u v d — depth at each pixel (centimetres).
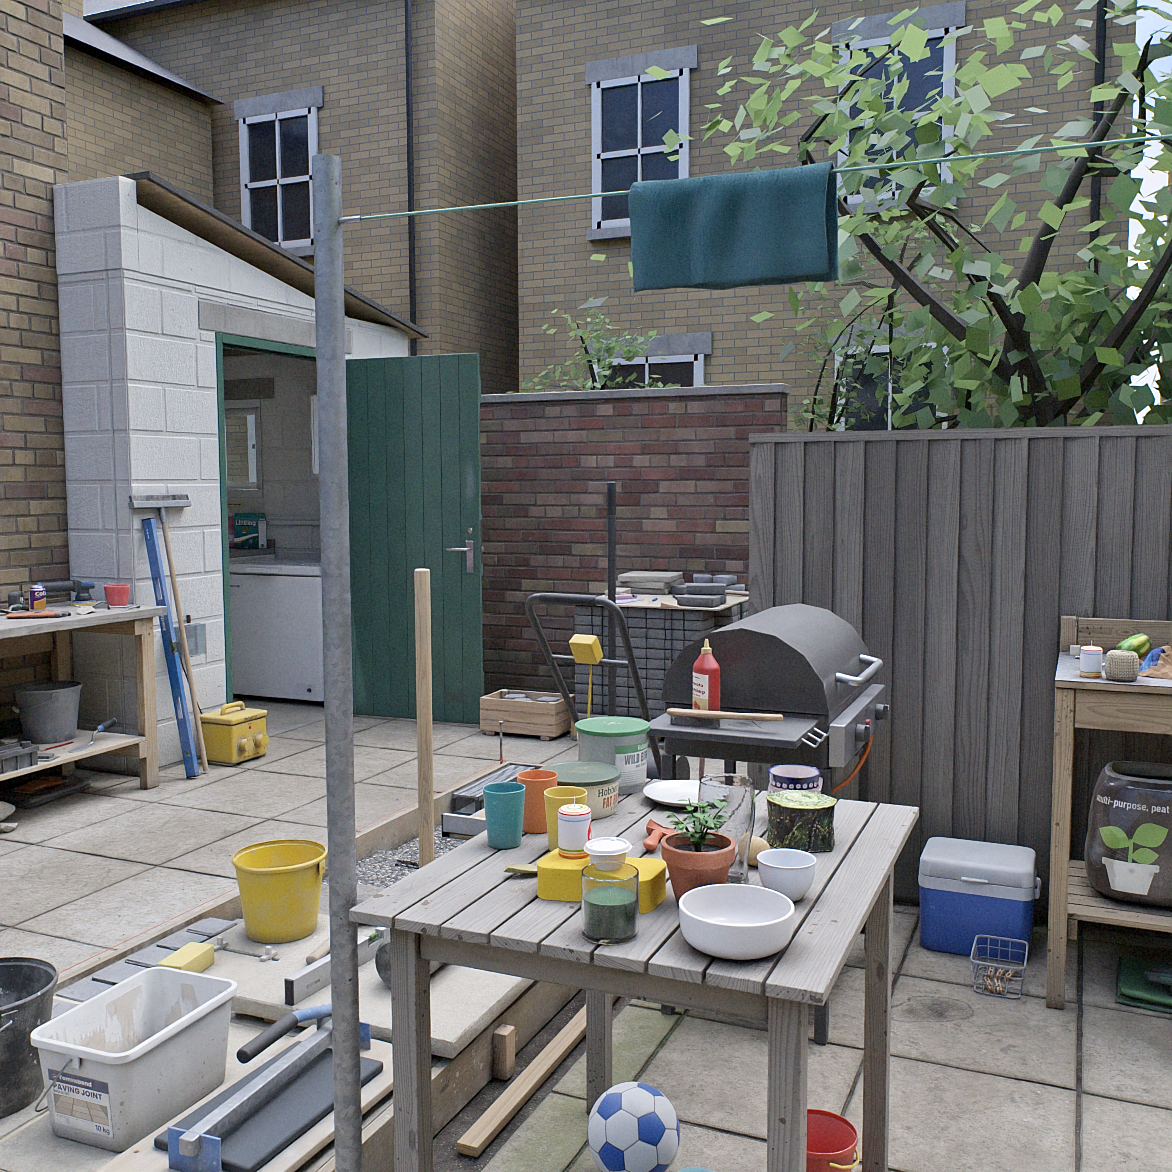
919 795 356.7
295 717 658.0
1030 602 340.0
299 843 324.5
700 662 264.0
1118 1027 281.9
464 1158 229.5
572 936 158.0
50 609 497.9
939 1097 250.5
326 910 335.1
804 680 267.5
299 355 627.0
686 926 151.7
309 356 632.2
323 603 167.9
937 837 345.7
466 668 631.9
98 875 394.8
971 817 351.3
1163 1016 288.2
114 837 436.3
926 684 354.0
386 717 656.7
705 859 162.6
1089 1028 281.5
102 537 525.0
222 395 568.8
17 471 507.9
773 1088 149.1
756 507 371.2
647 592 633.5
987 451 341.0
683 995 154.5
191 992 239.7
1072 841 340.2
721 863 163.5
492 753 569.5
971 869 321.8
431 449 629.2
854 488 357.6
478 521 622.1
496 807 194.5
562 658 394.9
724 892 161.9
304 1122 209.6
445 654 636.1
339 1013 172.3
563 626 694.3
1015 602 341.2
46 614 465.0
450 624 633.4
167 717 541.1
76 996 274.6
